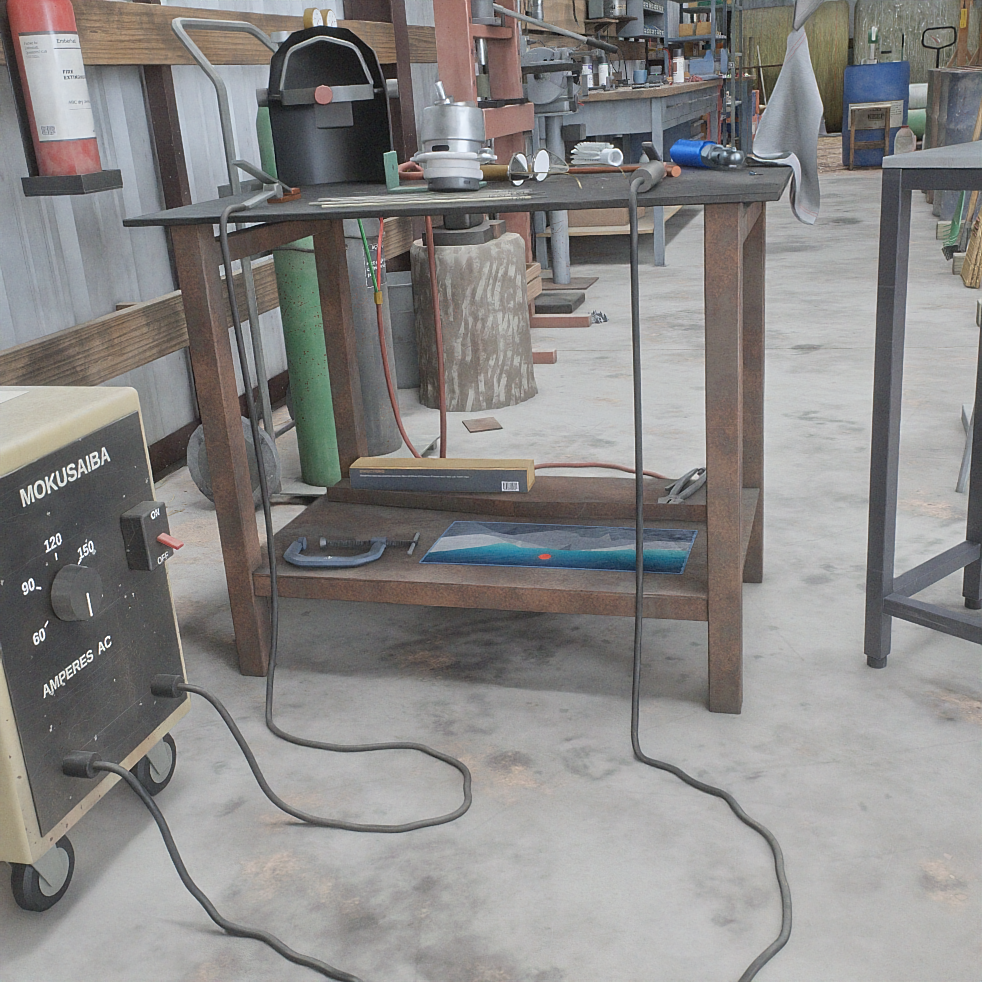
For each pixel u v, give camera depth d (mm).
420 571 2009
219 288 1924
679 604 1852
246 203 1858
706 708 1907
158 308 2983
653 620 2226
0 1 2407
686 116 7021
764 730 1833
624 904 1472
